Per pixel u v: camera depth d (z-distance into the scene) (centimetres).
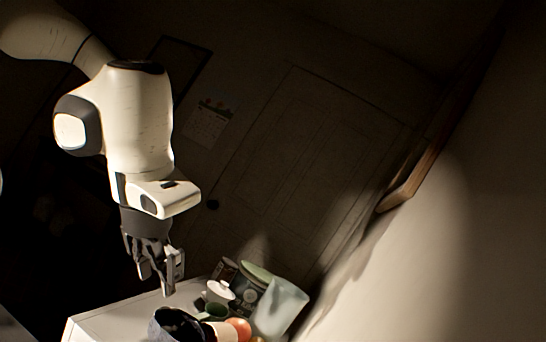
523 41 27.3
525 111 19.7
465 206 24.9
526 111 19.5
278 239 186.3
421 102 156.6
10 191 230.1
